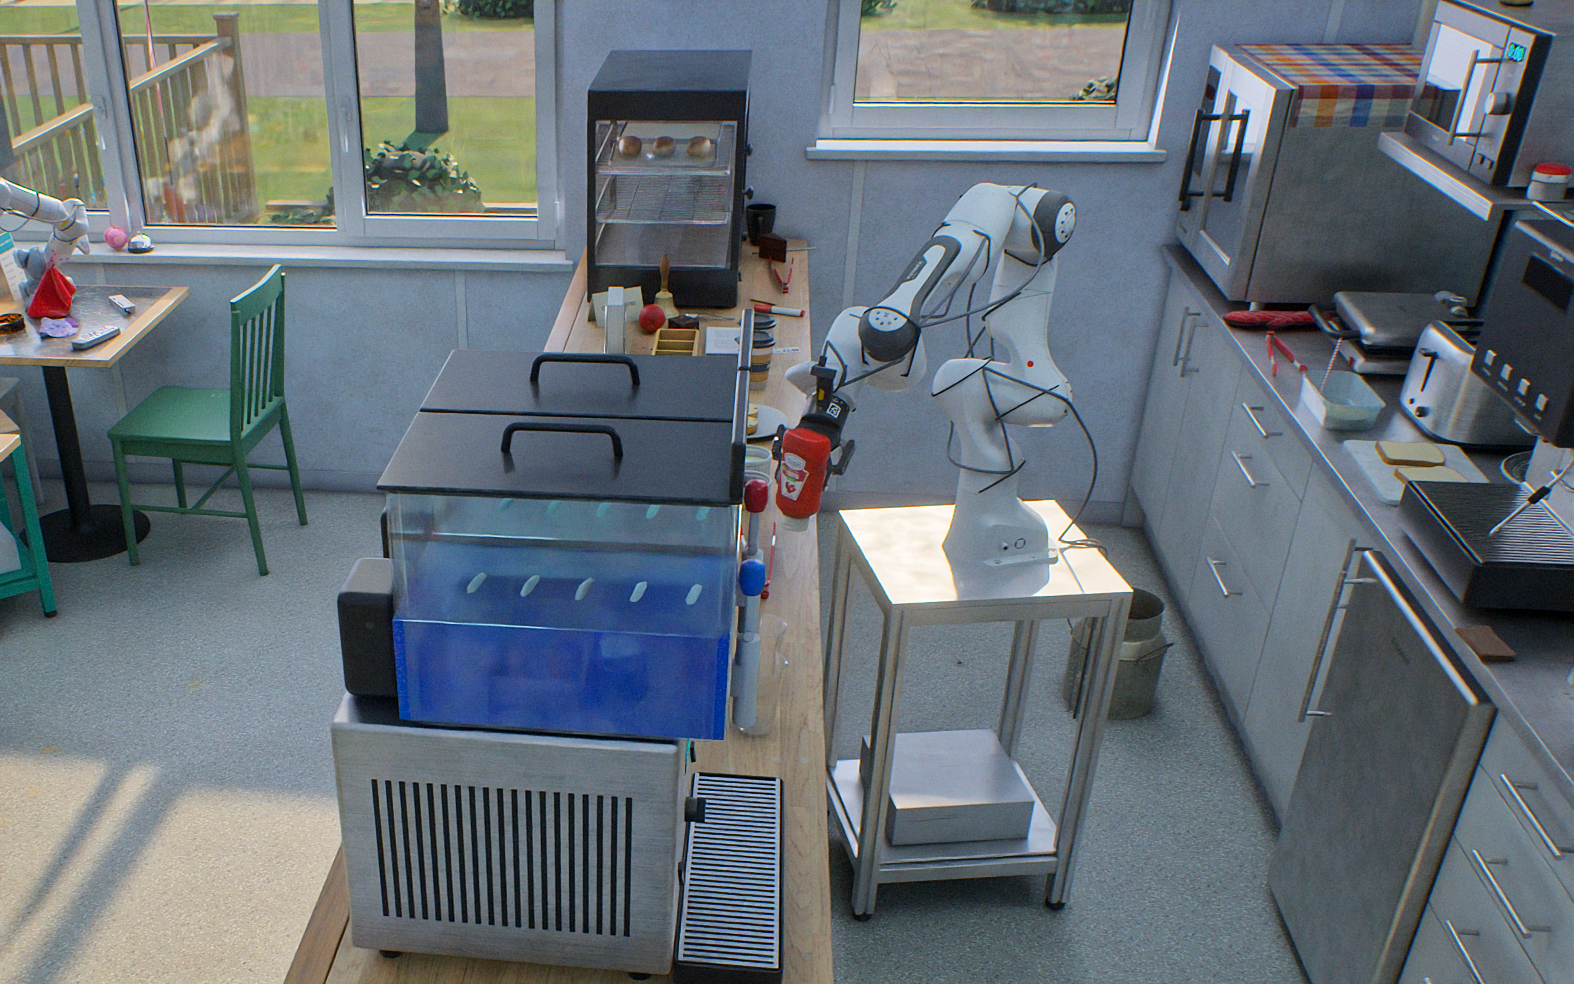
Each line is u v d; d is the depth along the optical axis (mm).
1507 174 2909
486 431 1631
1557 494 2625
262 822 3638
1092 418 4740
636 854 1697
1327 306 3630
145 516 5134
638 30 4370
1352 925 2826
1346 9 4063
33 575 4482
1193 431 4160
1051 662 4173
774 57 4349
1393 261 3733
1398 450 3057
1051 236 2654
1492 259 3731
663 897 1723
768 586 2636
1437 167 3119
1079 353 4643
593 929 1764
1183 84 4218
